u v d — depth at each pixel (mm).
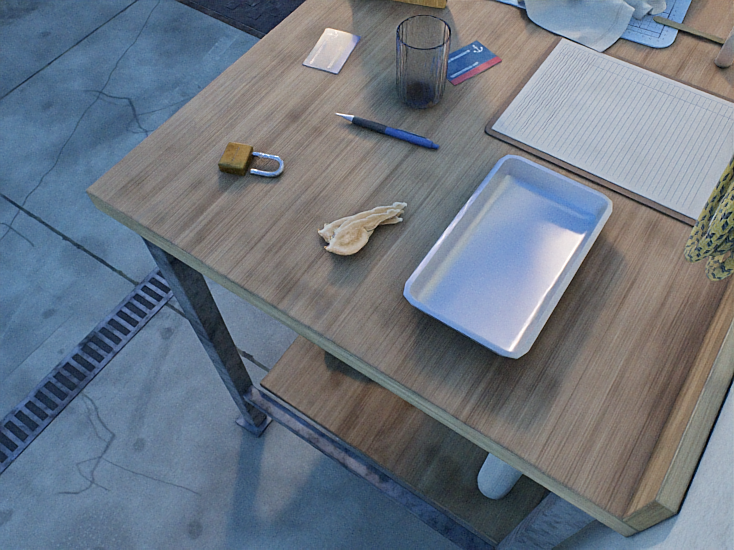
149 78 2130
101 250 1761
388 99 840
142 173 779
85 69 2159
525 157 782
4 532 1372
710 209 409
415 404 645
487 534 1137
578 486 573
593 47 880
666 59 873
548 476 580
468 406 615
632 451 589
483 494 1174
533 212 736
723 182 414
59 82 2126
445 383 627
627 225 725
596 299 675
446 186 760
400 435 1235
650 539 521
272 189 762
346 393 1283
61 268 1732
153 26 2275
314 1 954
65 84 2121
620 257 703
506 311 668
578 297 677
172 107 2055
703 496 456
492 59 876
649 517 517
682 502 494
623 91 835
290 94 848
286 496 1403
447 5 943
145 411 1512
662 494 492
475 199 711
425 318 666
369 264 703
